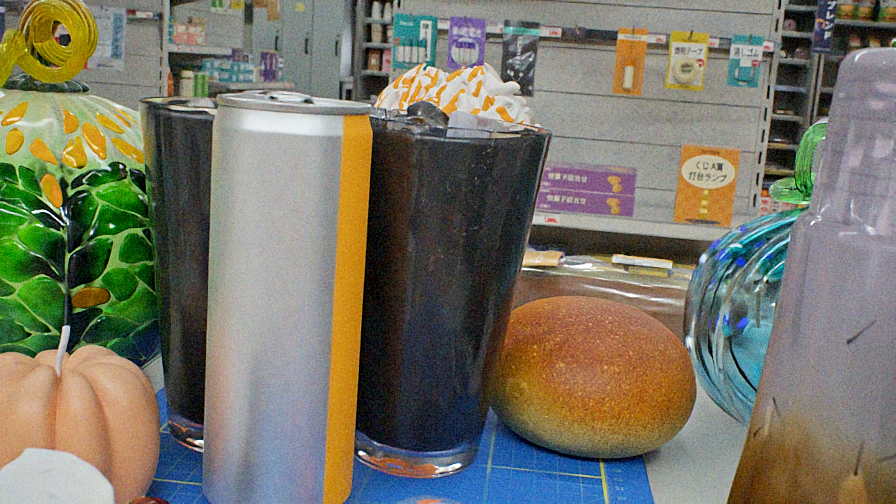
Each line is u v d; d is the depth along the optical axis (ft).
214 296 1.190
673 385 1.459
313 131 1.123
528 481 1.415
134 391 1.209
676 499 1.414
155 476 1.342
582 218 7.165
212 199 1.185
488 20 7.838
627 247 7.951
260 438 1.181
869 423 1.023
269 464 1.187
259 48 32.200
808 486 1.064
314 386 1.184
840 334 1.041
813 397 1.064
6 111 1.477
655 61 7.682
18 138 1.438
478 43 7.216
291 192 1.129
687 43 6.978
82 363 1.253
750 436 1.171
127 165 1.500
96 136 1.495
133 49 11.455
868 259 1.019
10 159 1.417
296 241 1.141
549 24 7.767
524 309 1.589
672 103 7.712
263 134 1.118
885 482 1.017
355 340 1.229
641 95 7.740
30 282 1.399
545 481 1.419
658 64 7.681
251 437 1.183
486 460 1.480
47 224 1.402
